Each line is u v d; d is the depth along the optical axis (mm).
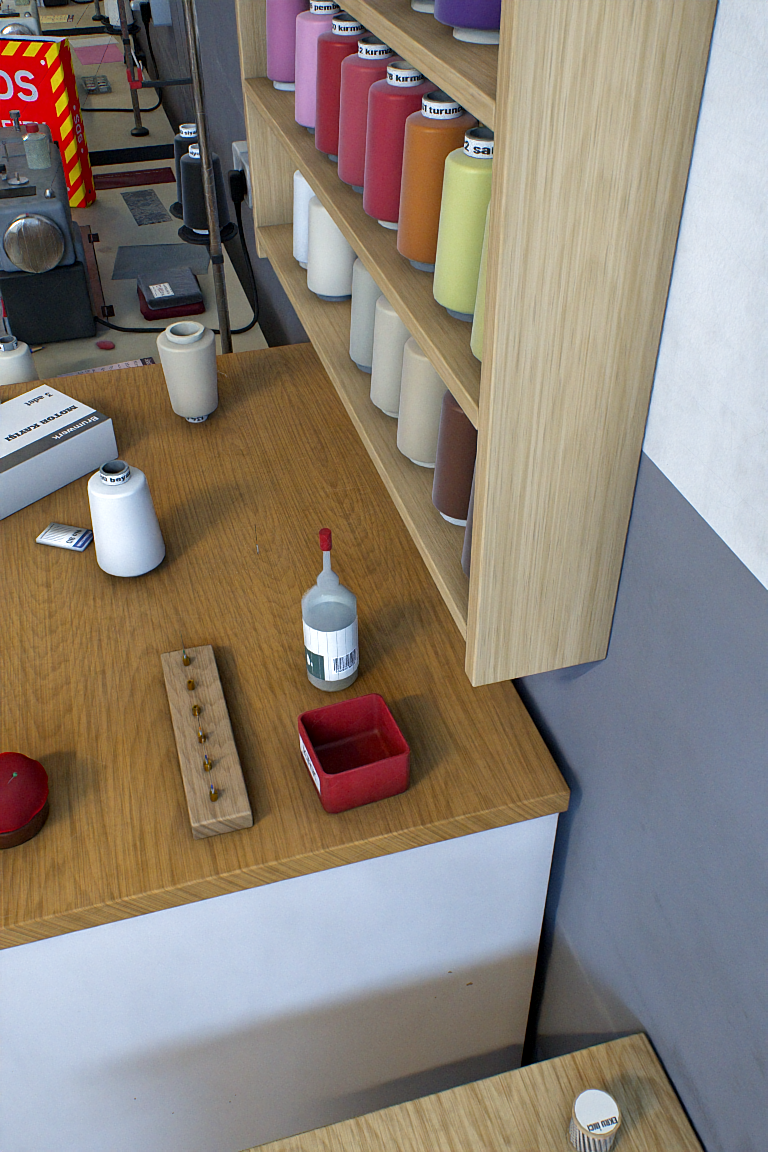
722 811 615
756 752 566
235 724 867
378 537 1062
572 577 676
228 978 845
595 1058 770
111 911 744
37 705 886
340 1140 727
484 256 593
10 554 1047
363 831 782
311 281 1087
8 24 2531
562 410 592
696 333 548
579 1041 953
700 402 557
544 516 637
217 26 1924
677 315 563
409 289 726
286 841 776
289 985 876
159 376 1327
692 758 639
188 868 759
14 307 1644
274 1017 900
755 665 551
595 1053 773
